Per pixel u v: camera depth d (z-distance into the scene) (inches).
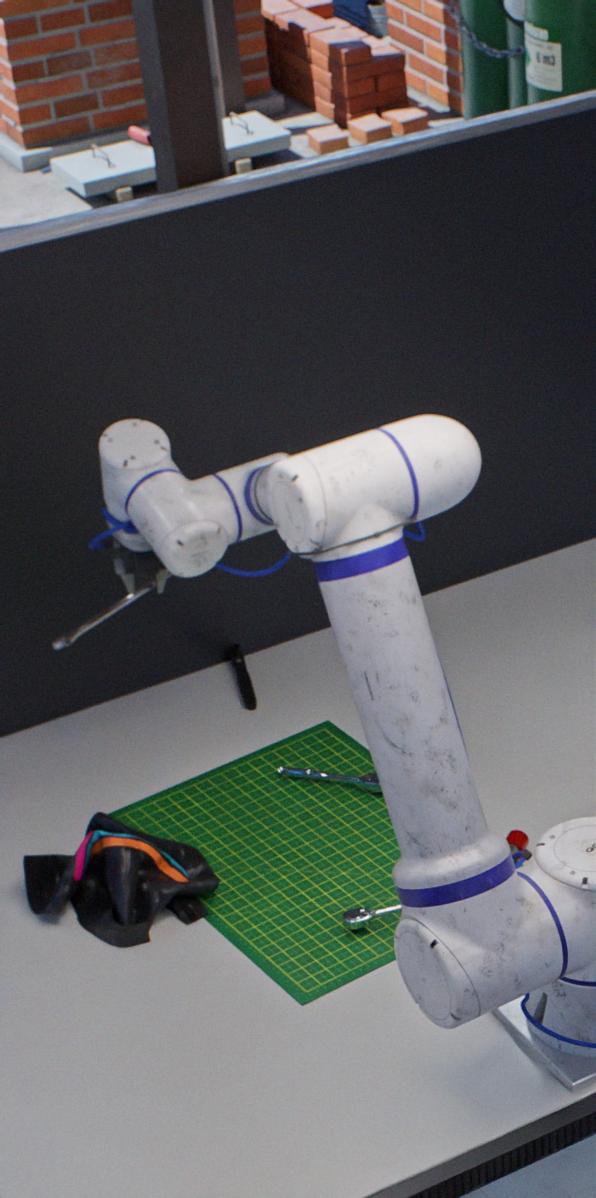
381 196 142.19
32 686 147.75
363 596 108.01
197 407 143.18
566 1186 144.31
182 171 137.09
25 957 131.05
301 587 155.33
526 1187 144.29
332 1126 119.86
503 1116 120.26
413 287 147.13
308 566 154.69
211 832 139.99
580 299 155.02
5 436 136.99
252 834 139.77
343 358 147.15
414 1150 118.39
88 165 296.71
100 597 146.90
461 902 112.95
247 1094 121.86
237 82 309.05
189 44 133.01
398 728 110.43
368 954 130.66
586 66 218.94
